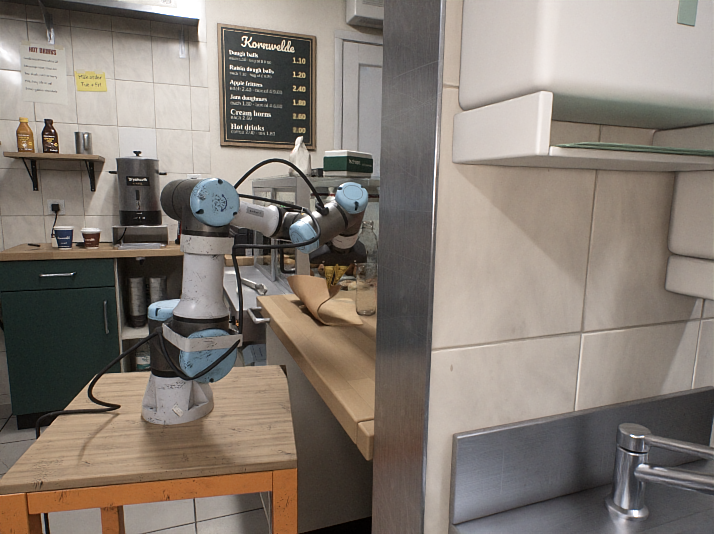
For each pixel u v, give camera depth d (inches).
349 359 35.19
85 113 105.37
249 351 76.09
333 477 63.68
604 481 22.95
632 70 14.35
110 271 96.27
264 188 75.55
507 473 20.67
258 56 115.41
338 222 35.28
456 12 17.14
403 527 21.42
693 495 22.32
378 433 23.69
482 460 20.07
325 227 34.63
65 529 68.88
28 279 91.48
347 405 27.59
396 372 21.43
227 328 31.37
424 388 19.04
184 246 29.69
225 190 29.30
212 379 30.40
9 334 91.77
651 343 23.45
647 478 19.86
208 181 28.66
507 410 20.86
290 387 59.54
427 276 18.43
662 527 20.04
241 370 44.09
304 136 122.27
